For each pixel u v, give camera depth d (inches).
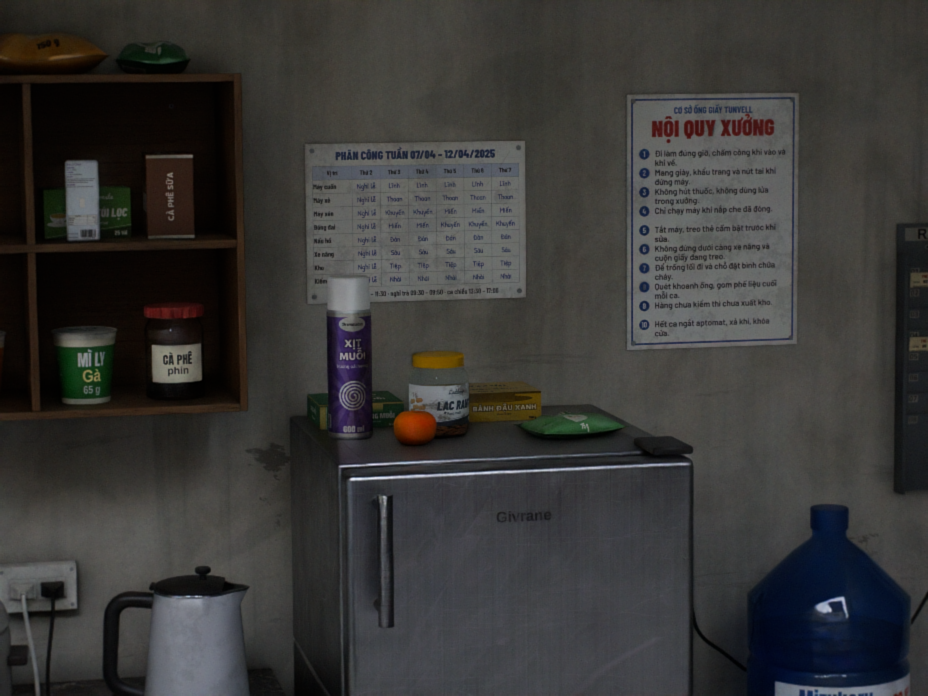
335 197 146.42
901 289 154.50
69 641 146.06
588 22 148.81
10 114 141.48
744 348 153.58
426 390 135.38
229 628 133.26
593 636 128.96
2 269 142.42
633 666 129.67
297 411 147.56
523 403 142.54
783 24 151.65
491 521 126.94
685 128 150.88
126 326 144.45
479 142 148.03
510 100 148.28
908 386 155.11
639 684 129.87
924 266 154.26
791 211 153.09
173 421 145.91
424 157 147.37
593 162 149.92
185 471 146.43
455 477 126.22
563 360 150.98
